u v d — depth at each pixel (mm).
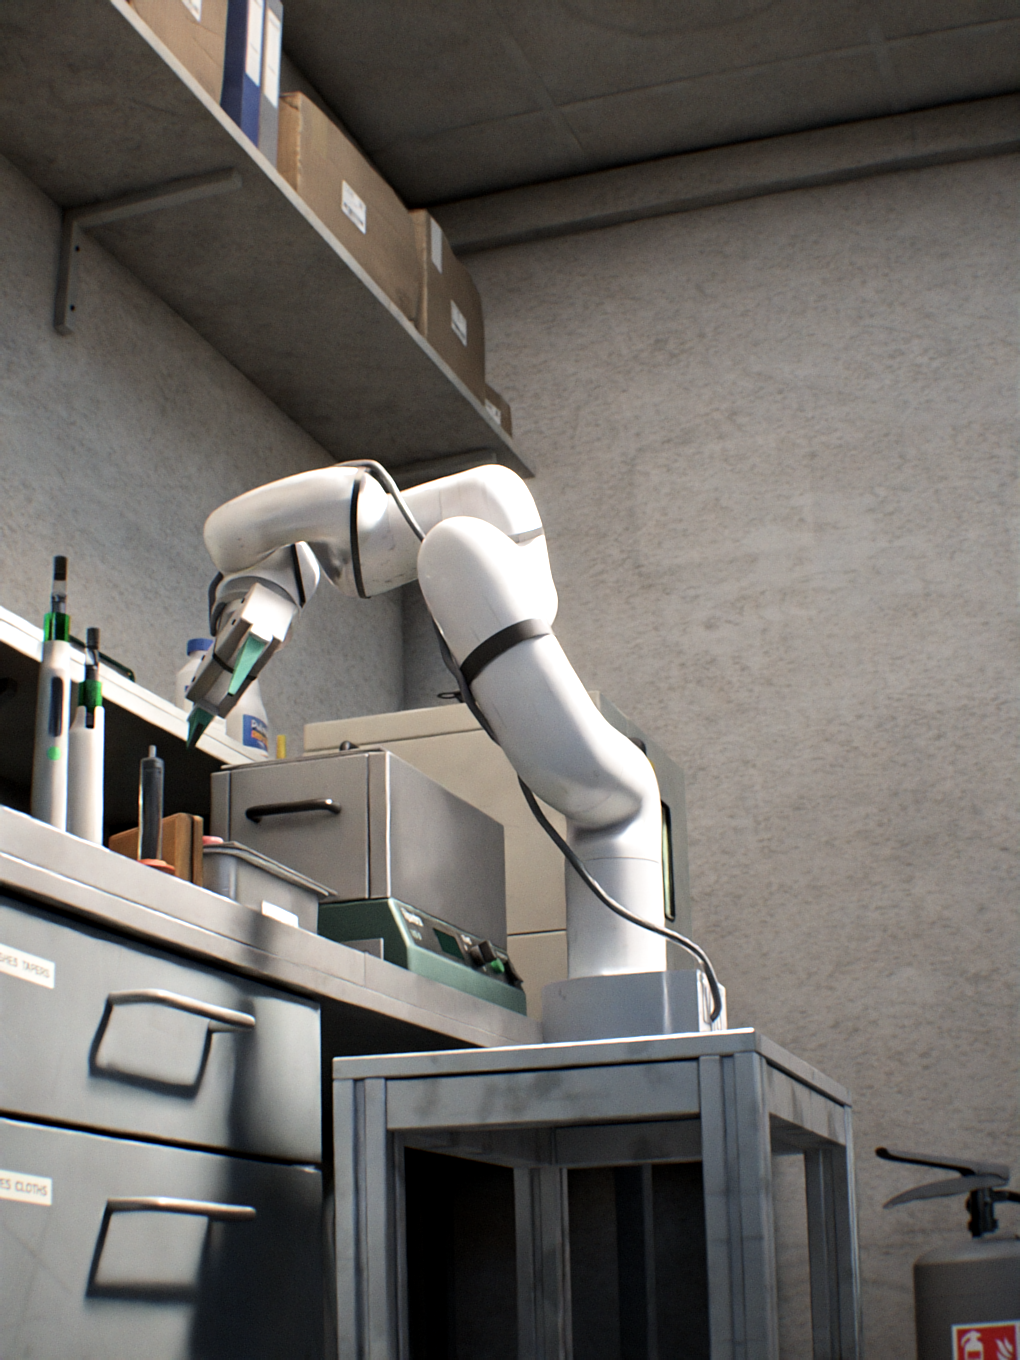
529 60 3322
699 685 3332
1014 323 3325
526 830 2493
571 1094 1350
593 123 3515
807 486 3369
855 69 3358
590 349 3590
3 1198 1130
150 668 2653
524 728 1545
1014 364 3304
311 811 2011
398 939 1938
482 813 2243
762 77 3382
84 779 1474
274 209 2588
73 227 2547
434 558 1623
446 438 3294
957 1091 2992
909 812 3147
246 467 3022
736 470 3423
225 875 1704
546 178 3690
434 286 3122
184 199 2516
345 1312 1348
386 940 1942
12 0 2120
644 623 3398
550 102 3443
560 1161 1766
